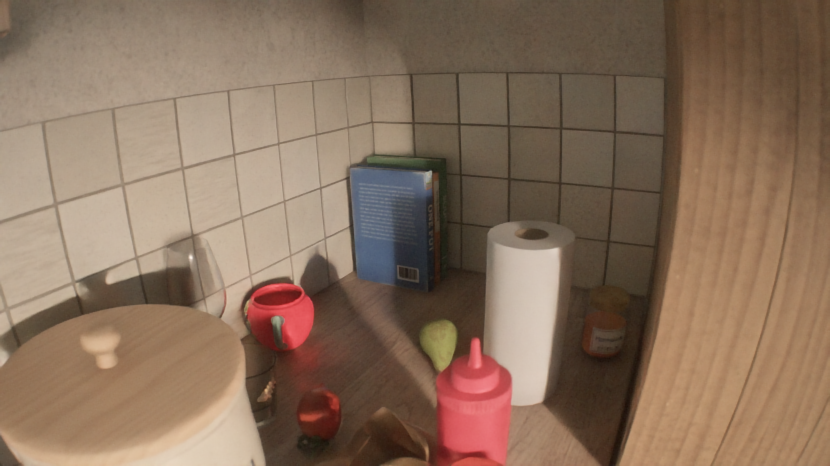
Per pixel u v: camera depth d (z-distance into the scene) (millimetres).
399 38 1000
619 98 778
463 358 430
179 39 657
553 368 586
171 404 328
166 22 632
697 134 325
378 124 1074
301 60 885
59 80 509
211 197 735
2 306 457
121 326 446
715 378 349
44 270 508
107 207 583
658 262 591
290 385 680
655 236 796
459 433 401
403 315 873
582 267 893
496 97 911
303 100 890
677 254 355
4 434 270
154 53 625
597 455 475
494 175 954
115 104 585
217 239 751
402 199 933
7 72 447
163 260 667
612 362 652
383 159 1010
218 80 730
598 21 767
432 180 924
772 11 259
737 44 285
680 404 374
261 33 792
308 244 943
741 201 313
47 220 510
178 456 309
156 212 651
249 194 802
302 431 538
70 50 515
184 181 693
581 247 886
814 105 255
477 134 952
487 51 903
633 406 448
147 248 642
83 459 263
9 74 449
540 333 561
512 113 901
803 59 252
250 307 757
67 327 439
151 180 639
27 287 488
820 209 268
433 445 504
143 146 623
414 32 977
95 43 544
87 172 553
